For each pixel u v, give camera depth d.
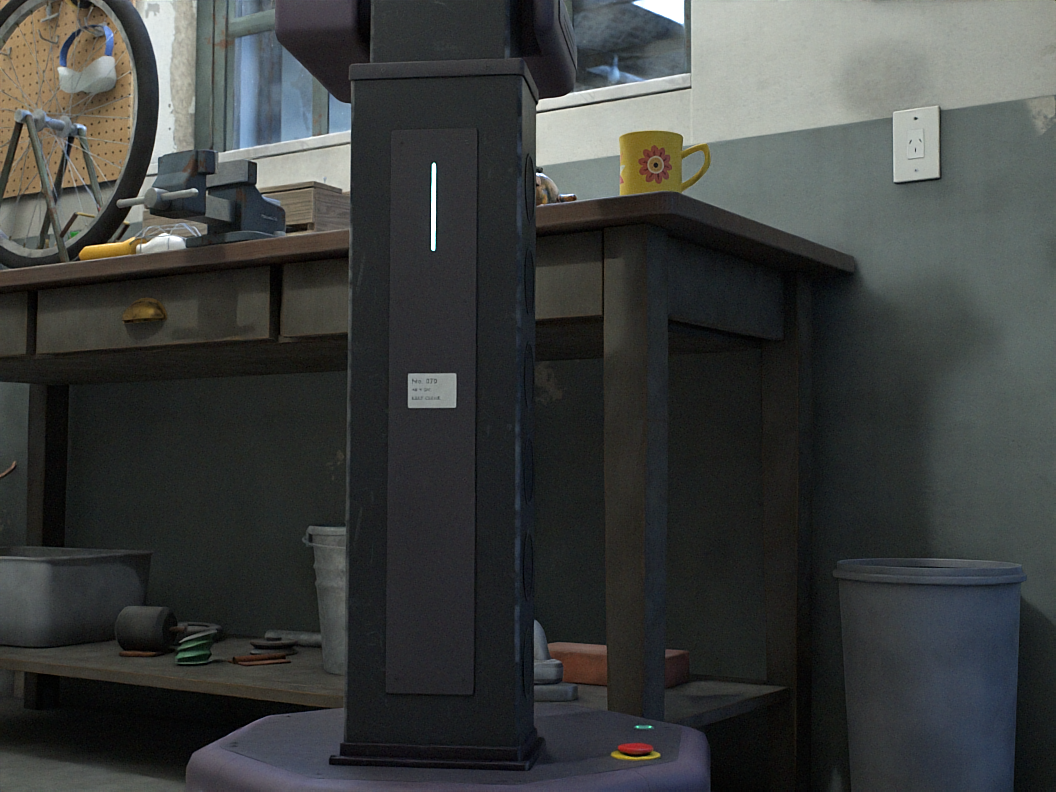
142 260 2.339
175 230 2.713
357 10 1.439
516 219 1.358
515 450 1.345
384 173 1.378
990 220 2.229
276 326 2.250
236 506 3.082
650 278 1.881
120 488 3.286
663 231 1.915
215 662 2.517
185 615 3.149
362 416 1.366
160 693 3.179
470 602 1.339
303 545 2.971
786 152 2.424
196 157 2.175
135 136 2.846
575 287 1.931
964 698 1.966
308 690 2.187
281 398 3.027
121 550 2.995
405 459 1.356
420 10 1.399
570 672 2.273
